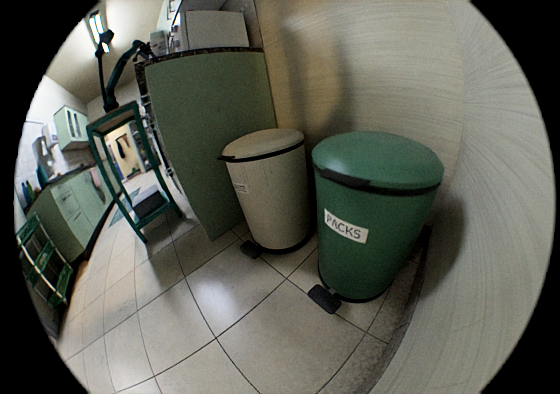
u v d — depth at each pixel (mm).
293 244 612
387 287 388
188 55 376
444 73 195
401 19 169
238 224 836
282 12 381
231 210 783
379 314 349
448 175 344
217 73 495
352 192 225
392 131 439
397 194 183
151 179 2400
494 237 75
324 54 434
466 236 163
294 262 584
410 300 326
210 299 482
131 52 337
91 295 383
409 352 149
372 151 215
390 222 214
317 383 225
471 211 165
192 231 845
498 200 78
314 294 417
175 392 162
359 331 326
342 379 220
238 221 835
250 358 305
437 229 381
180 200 1250
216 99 545
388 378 135
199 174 609
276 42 515
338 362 266
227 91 562
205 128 562
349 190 228
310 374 251
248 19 481
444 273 206
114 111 448
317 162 270
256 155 402
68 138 663
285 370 270
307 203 587
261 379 249
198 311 439
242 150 409
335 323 366
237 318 419
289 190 487
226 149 458
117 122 626
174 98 424
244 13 460
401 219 206
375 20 228
